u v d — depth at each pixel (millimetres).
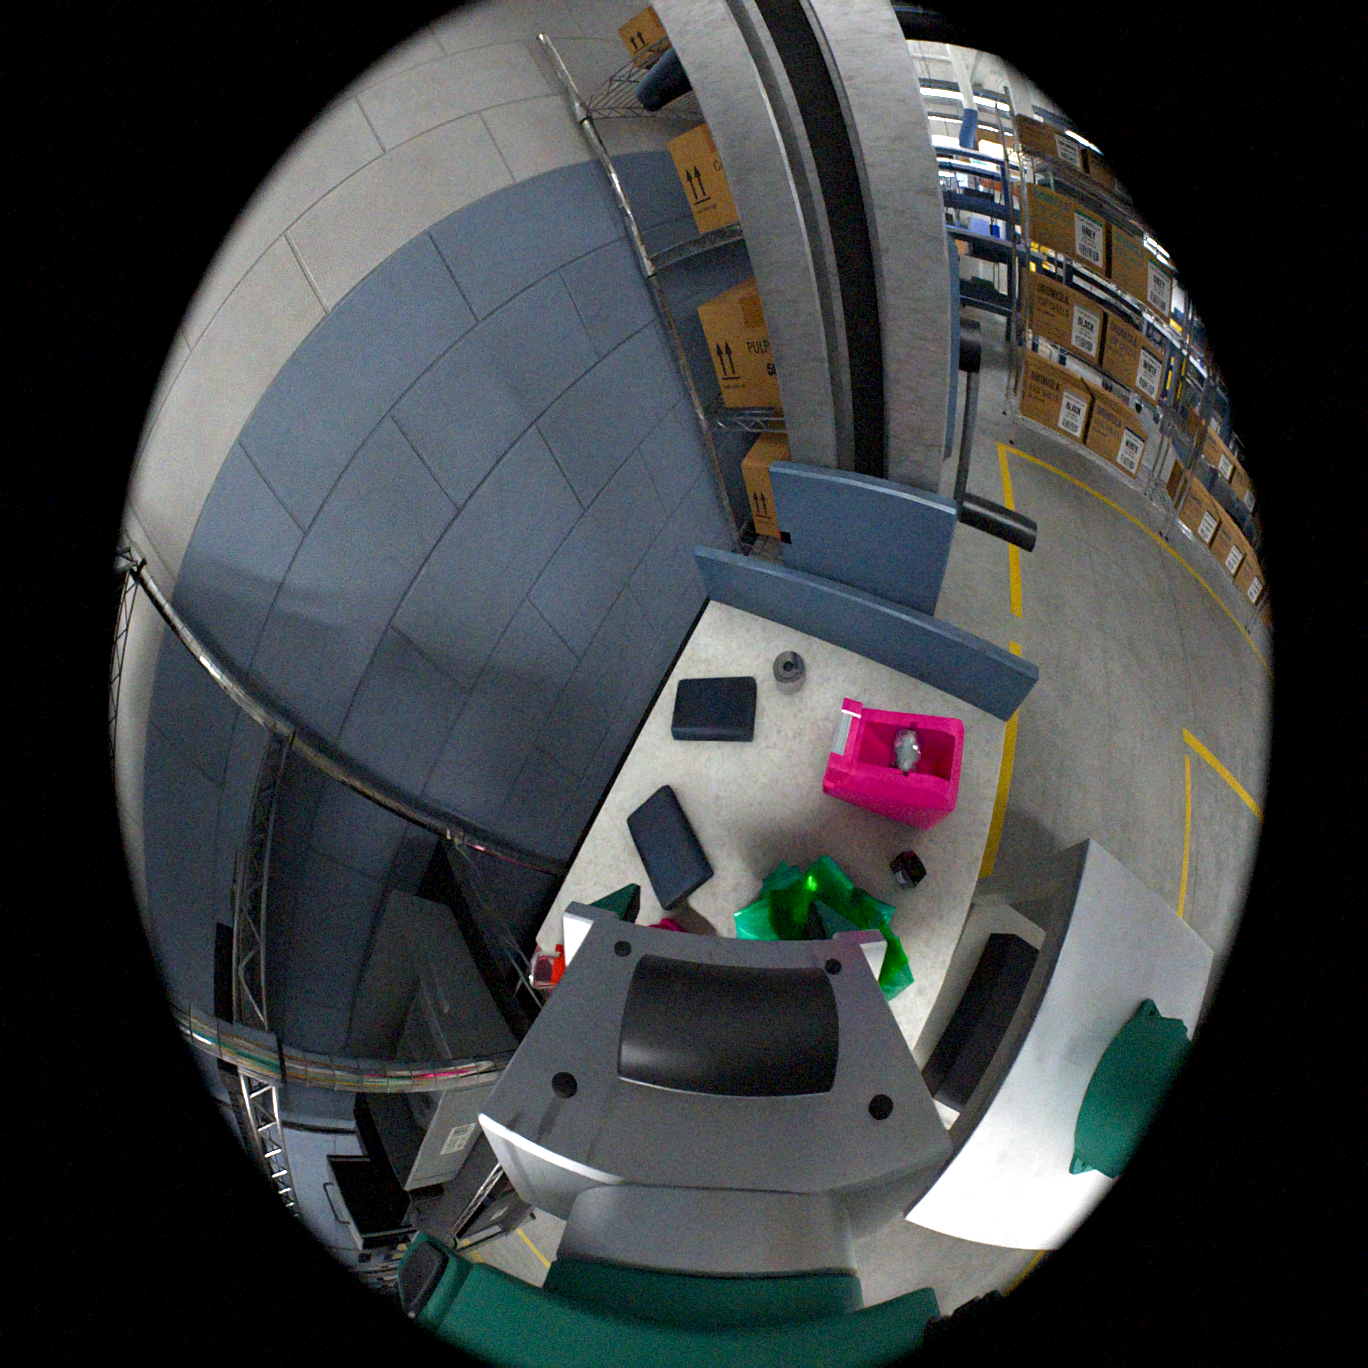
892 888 223
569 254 421
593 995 78
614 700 925
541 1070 51
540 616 670
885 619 261
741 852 285
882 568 241
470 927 419
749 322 587
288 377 134
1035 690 672
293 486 207
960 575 928
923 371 129
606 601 810
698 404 802
